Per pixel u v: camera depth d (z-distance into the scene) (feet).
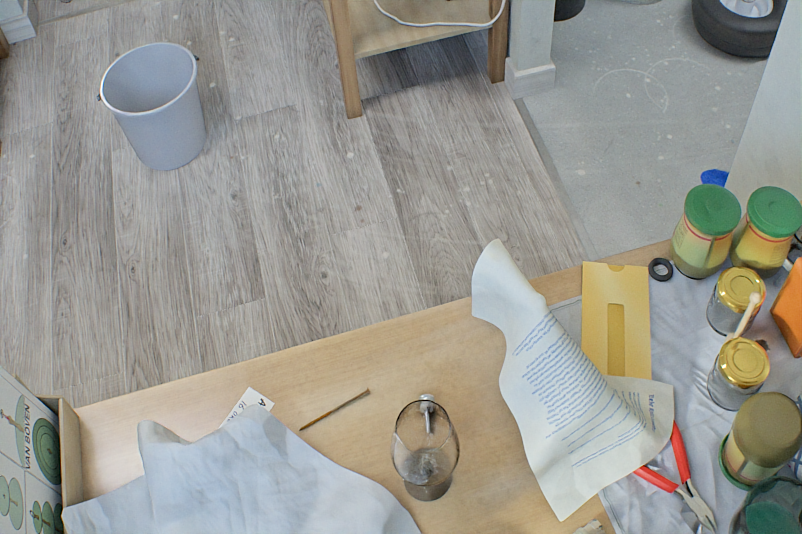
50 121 8.008
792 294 2.873
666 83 7.889
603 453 2.662
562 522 2.666
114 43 8.623
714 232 2.892
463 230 7.003
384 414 2.911
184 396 2.982
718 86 7.846
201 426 2.913
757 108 3.851
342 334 3.099
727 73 7.944
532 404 2.584
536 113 7.724
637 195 7.130
